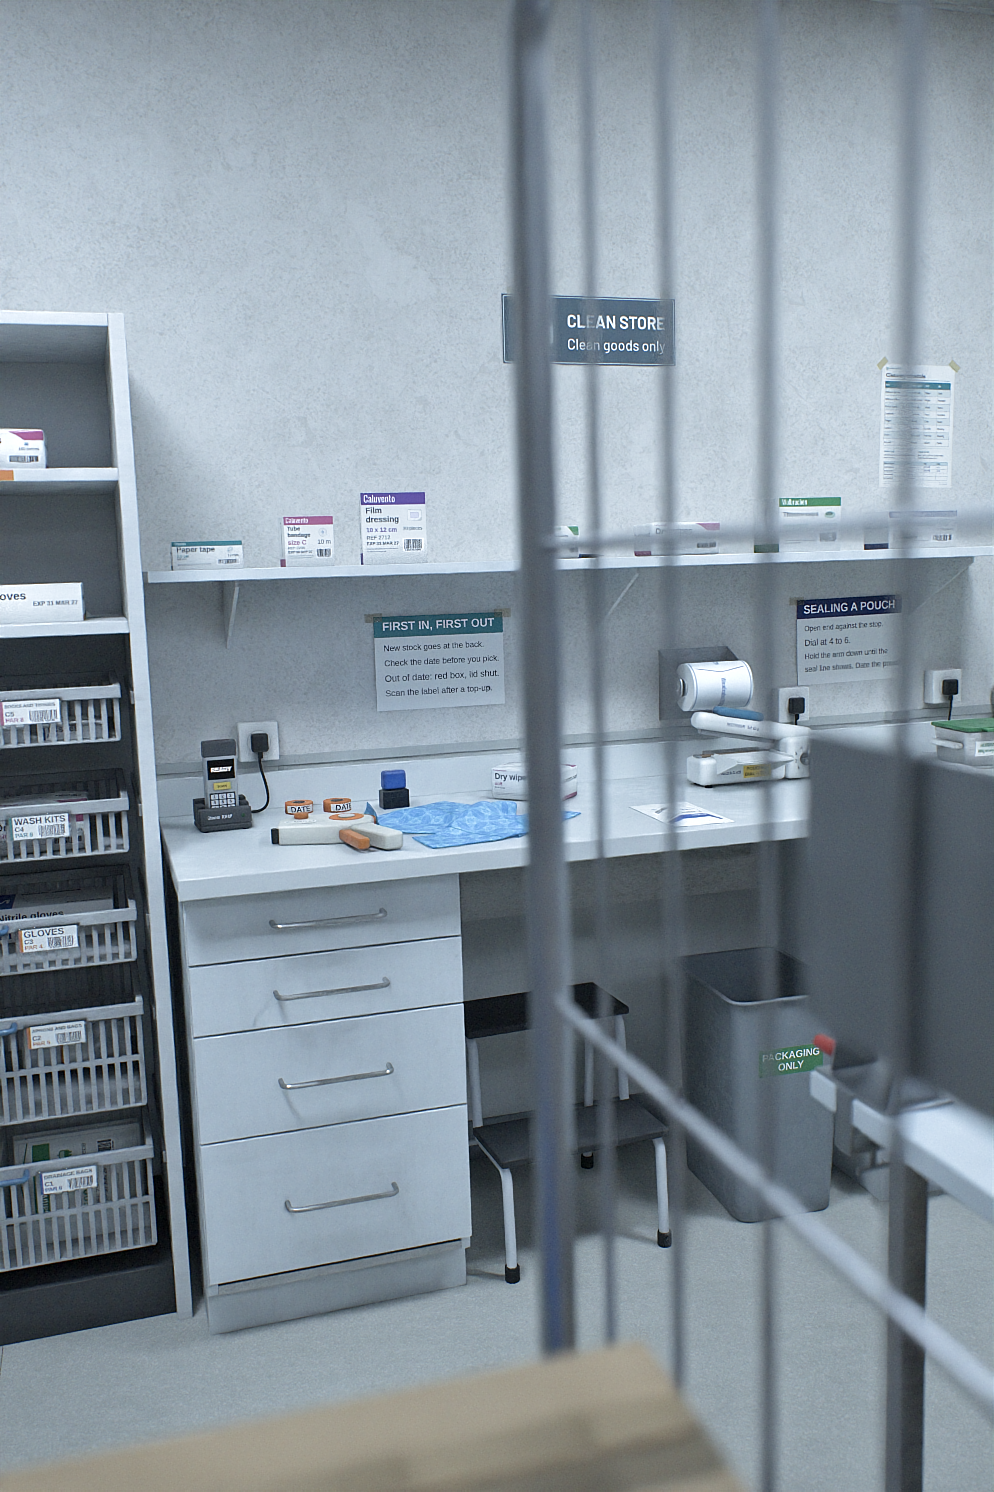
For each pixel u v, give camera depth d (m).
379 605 2.899
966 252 3.232
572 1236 0.782
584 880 3.091
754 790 2.897
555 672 0.732
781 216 3.071
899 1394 0.444
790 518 2.904
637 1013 3.224
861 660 3.284
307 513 2.826
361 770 2.904
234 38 2.660
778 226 3.072
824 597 3.234
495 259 2.880
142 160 2.637
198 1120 2.333
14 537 2.634
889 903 0.434
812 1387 2.244
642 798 2.841
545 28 0.682
